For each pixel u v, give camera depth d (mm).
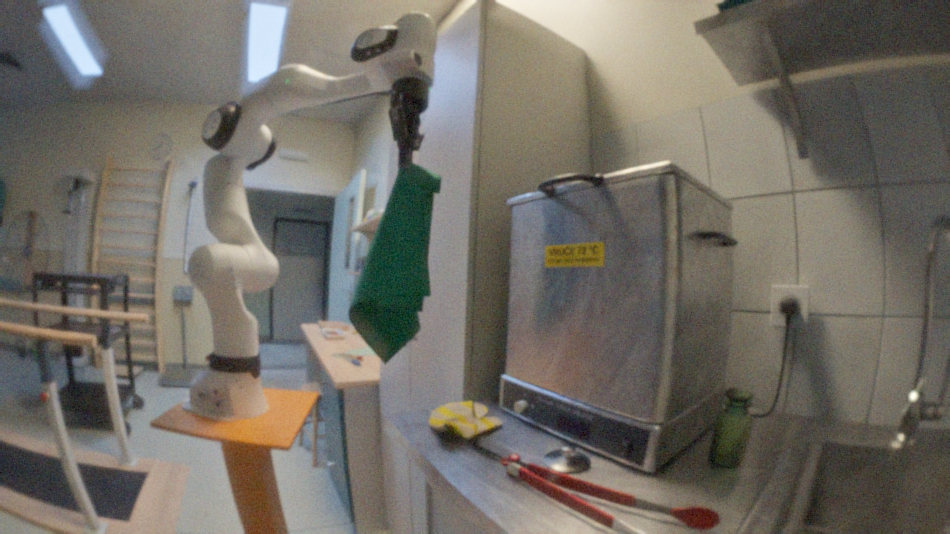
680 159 749
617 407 432
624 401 424
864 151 371
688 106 723
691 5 666
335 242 3545
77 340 597
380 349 627
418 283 561
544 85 884
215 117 573
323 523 1190
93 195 2076
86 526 431
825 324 453
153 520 748
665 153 784
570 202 530
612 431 431
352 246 2827
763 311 573
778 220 550
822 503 300
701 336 437
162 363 2511
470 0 1714
